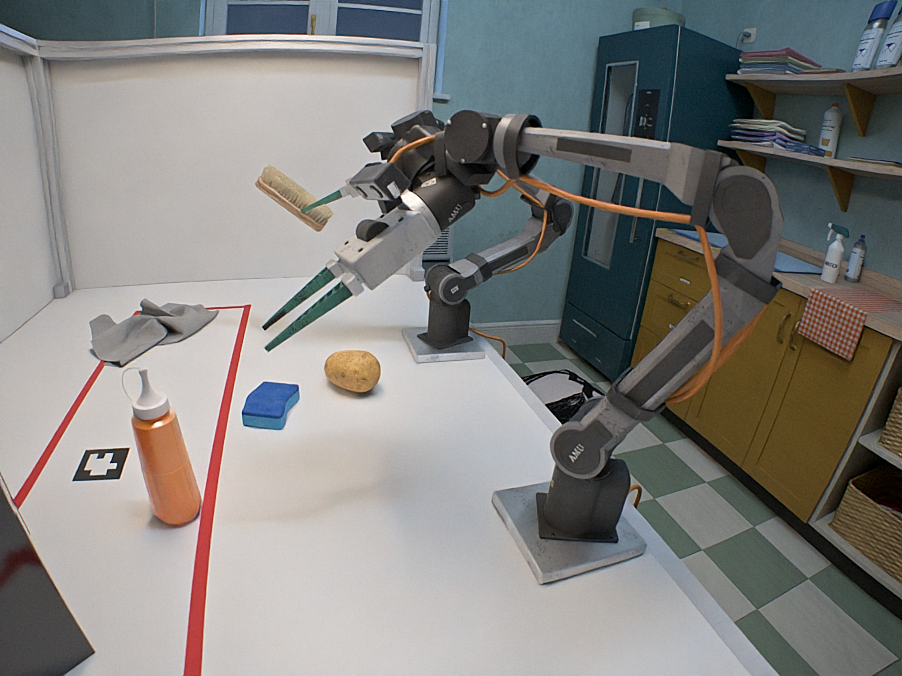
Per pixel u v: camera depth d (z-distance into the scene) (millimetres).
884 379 1180
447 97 2267
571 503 511
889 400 1257
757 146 1848
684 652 393
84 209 1132
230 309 1140
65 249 1129
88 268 1198
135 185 1160
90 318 1022
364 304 1238
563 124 2540
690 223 348
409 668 380
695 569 1398
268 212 1315
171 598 407
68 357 834
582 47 2379
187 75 1089
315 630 407
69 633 310
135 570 428
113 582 407
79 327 970
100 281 1226
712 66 1918
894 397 1266
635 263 2279
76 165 1077
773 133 1775
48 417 644
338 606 437
